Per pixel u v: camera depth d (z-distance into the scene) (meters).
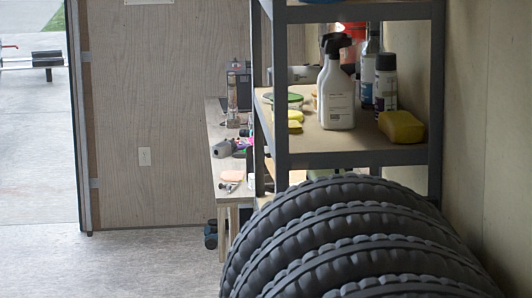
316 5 2.782
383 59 3.171
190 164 6.240
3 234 6.287
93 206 6.258
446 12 2.808
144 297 5.320
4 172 7.579
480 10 2.487
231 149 4.445
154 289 5.418
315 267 2.079
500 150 2.374
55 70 11.390
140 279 5.554
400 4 2.800
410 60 3.279
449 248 2.165
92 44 6.012
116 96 6.100
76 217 6.565
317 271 2.054
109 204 6.264
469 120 2.624
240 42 6.077
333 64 3.085
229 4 6.015
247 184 4.058
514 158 2.275
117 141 6.169
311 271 2.066
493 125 2.420
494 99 2.404
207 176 6.267
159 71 6.082
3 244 6.119
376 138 3.016
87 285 5.489
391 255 2.048
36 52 11.227
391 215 2.276
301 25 6.079
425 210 2.476
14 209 6.747
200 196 6.296
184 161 6.232
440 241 2.253
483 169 2.518
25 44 13.135
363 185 2.480
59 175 7.475
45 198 6.959
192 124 6.179
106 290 5.419
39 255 5.932
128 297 5.324
